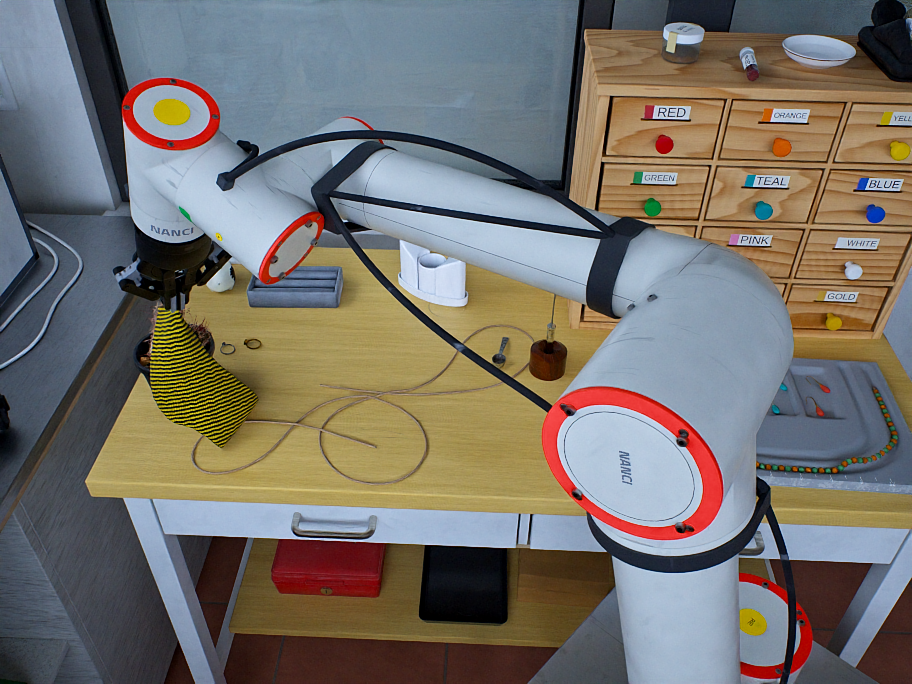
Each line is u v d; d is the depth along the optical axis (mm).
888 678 1611
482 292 1305
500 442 1052
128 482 995
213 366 1006
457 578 1533
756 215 1071
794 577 1790
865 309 1187
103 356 1227
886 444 1038
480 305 1278
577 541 1077
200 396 1000
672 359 485
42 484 1066
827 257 1133
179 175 691
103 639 1260
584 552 1489
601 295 637
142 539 1115
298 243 716
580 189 1155
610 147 1042
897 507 975
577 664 1000
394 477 1004
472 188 689
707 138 1029
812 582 1780
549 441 521
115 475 1003
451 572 1543
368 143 748
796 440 1042
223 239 698
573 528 1060
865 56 1065
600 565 1468
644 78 1001
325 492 989
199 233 798
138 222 780
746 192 1075
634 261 621
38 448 994
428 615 1473
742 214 1096
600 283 632
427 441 1052
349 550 1492
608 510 526
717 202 1086
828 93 979
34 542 1052
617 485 509
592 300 647
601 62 1041
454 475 1008
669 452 469
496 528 1066
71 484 1143
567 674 990
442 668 1619
